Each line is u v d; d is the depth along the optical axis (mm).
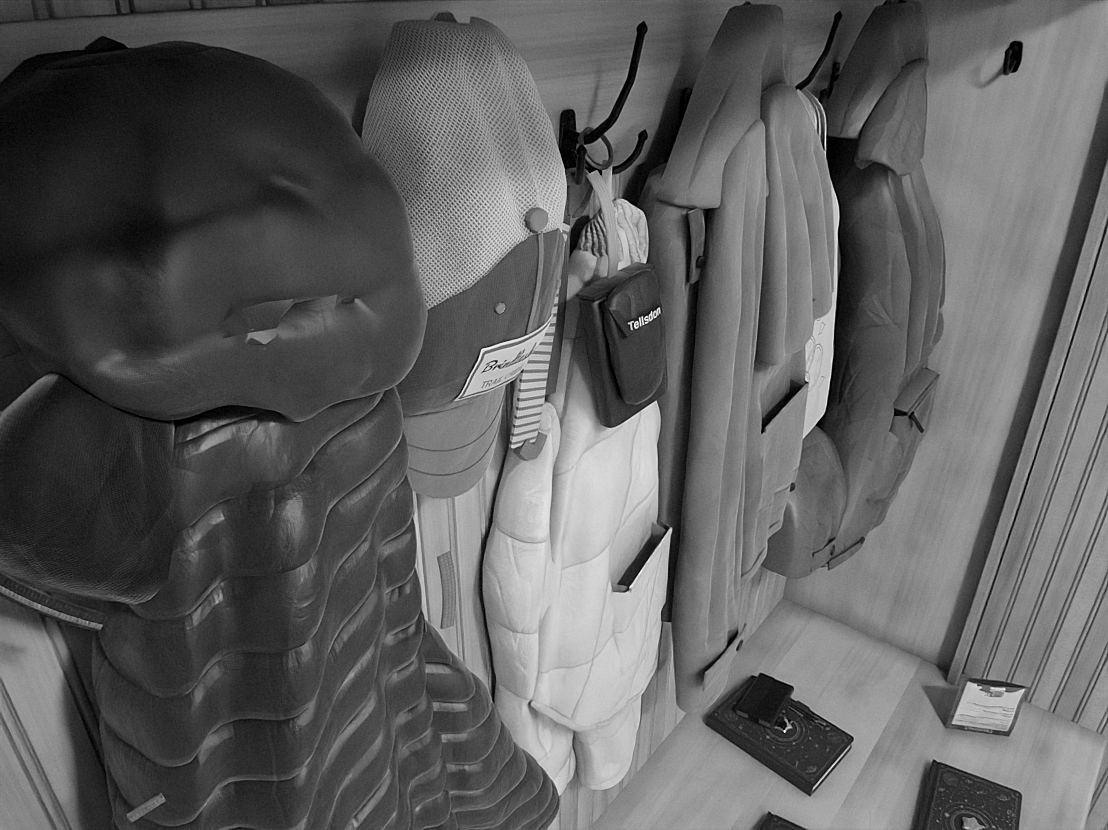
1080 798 1296
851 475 1277
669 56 769
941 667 1558
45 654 477
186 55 334
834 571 1633
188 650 399
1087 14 1046
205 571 396
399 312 412
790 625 1664
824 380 1172
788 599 1732
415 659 548
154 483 372
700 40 803
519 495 757
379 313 405
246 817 448
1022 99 1132
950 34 1158
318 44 479
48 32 366
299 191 367
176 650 397
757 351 868
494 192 463
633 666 915
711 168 714
